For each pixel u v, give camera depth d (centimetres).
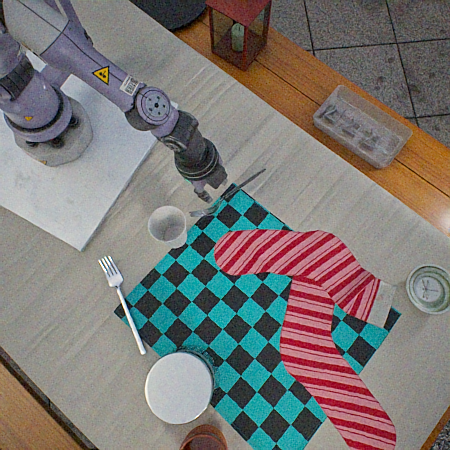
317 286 74.5
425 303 72.9
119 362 71.0
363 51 180.8
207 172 58.6
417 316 73.2
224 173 61.1
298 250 76.2
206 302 73.9
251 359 71.1
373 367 70.8
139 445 66.8
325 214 78.5
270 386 69.9
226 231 77.7
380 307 73.4
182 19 127.4
